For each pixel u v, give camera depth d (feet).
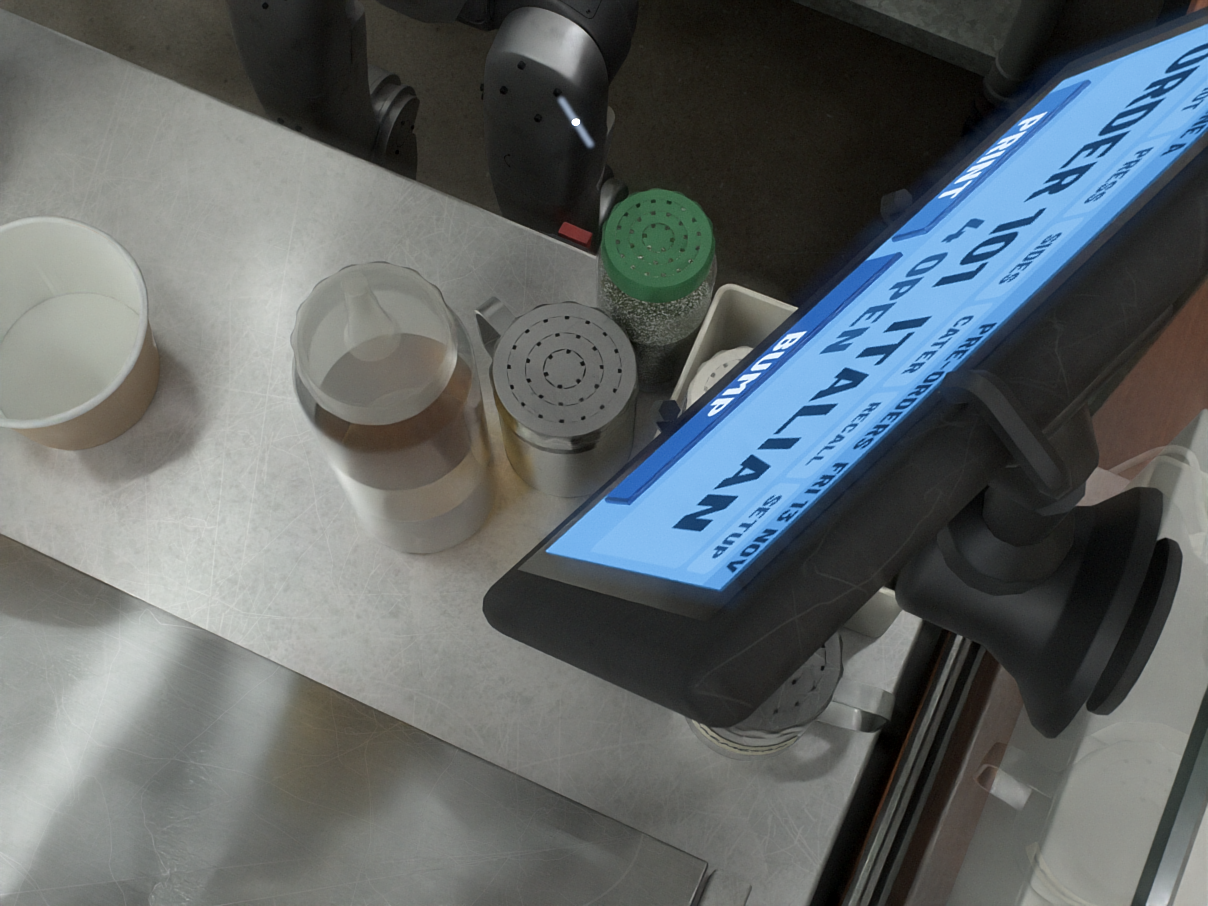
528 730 2.734
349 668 2.764
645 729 2.735
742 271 6.314
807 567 1.009
